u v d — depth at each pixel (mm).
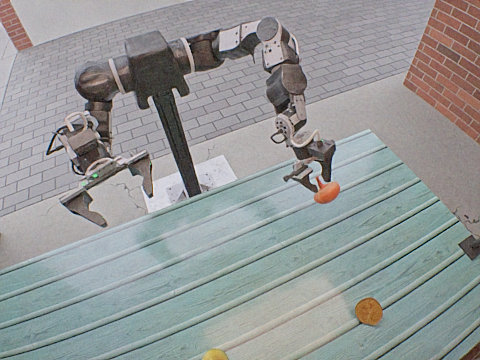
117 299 713
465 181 1806
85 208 449
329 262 748
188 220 854
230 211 865
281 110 682
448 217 804
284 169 958
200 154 2098
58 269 769
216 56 737
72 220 1791
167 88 744
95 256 793
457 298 655
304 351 617
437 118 2213
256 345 632
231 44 690
